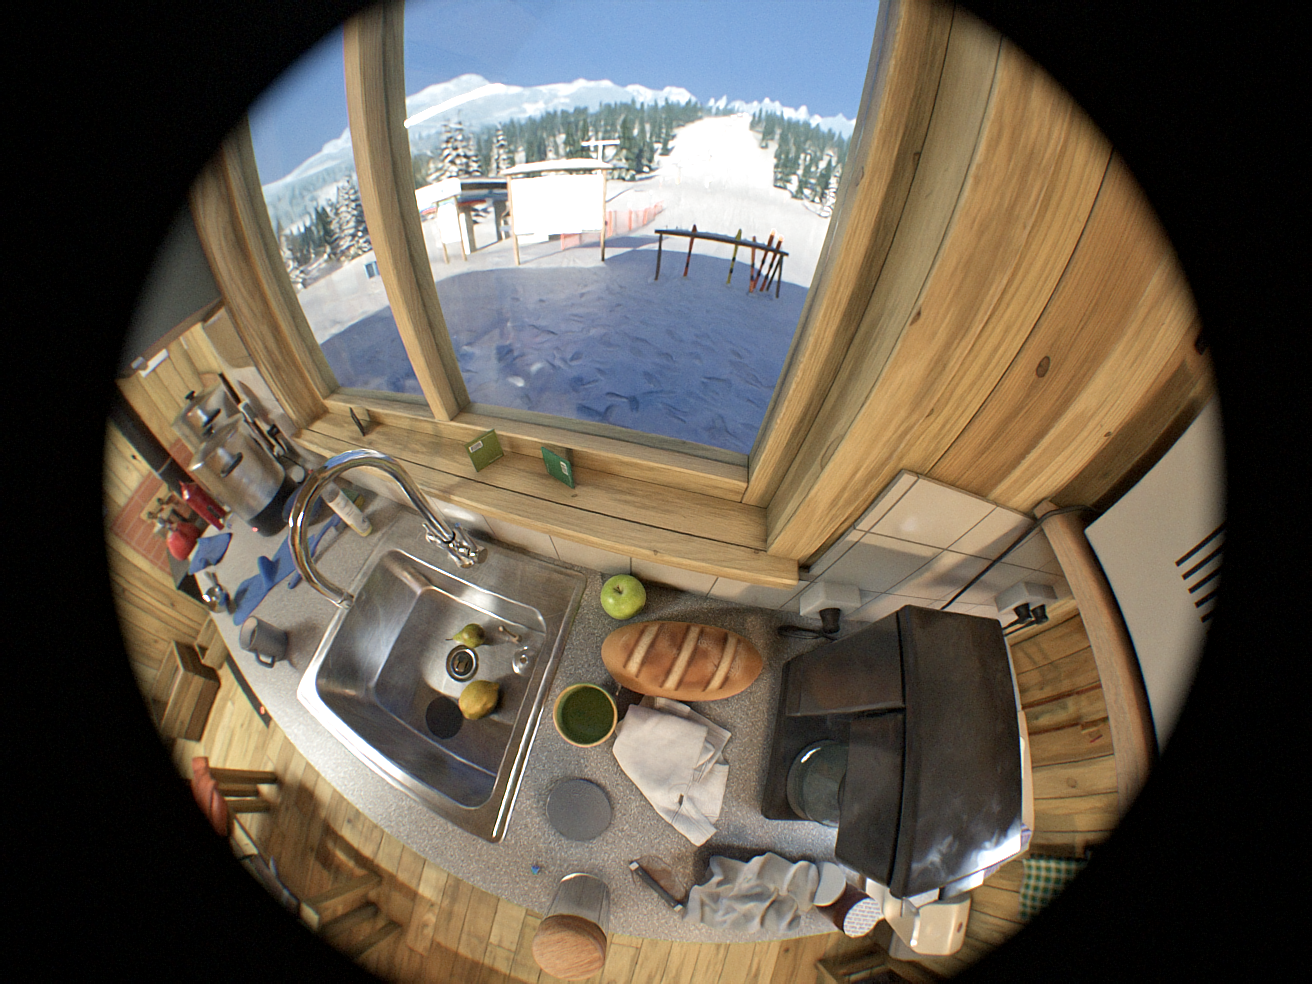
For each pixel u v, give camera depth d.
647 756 0.345
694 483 0.446
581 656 0.454
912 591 0.405
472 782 0.337
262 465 0.388
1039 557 0.268
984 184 0.067
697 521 0.427
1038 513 0.214
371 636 0.458
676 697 0.396
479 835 0.229
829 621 0.409
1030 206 0.058
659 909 0.191
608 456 0.440
